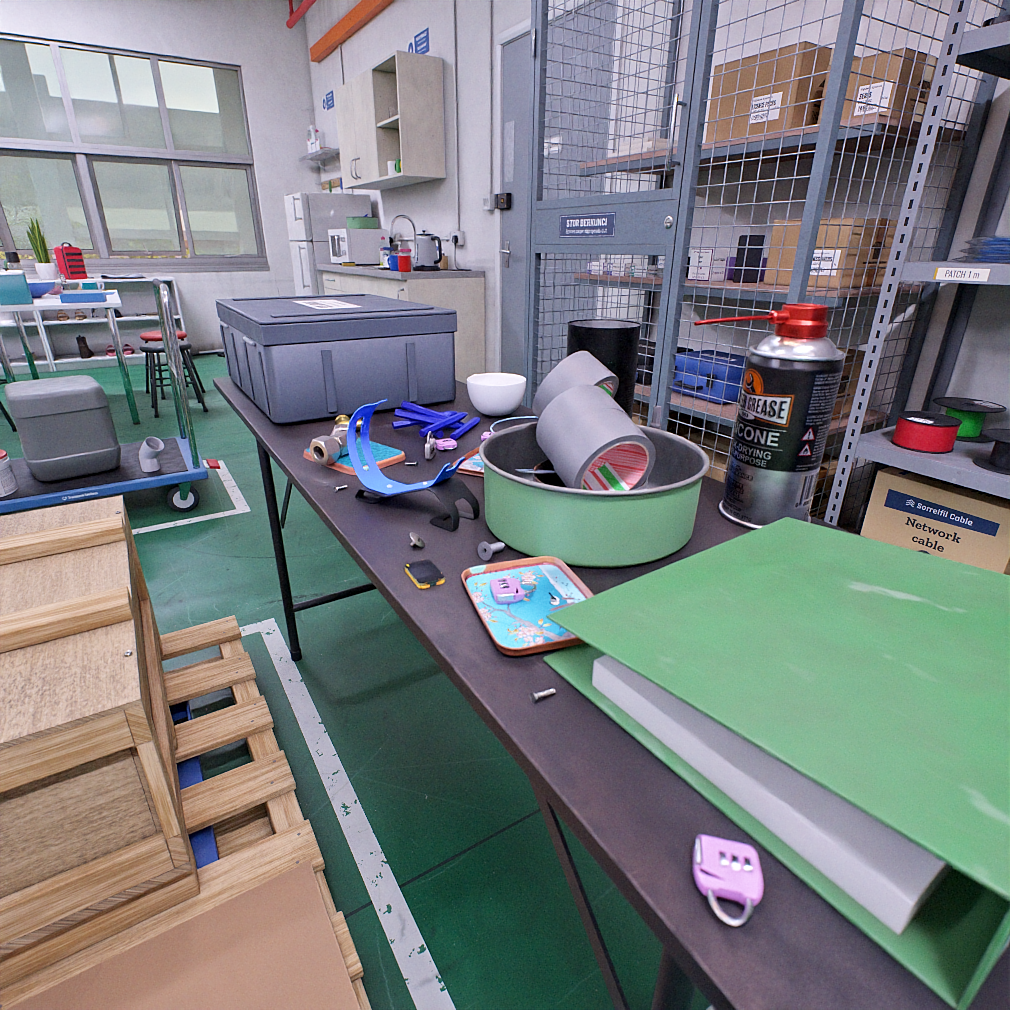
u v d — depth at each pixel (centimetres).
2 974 80.1
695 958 27.3
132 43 516.3
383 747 136.7
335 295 142.9
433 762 132.8
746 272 188.9
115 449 242.6
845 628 40.8
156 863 84.9
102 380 500.8
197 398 429.7
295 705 148.9
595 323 86.8
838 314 206.3
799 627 41.3
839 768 29.0
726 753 35.0
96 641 86.3
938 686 34.5
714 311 248.8
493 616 51.5
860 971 26.7
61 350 560.6
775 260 179.6
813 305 63.4
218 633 154.7
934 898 29.5
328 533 237.6
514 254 361.6
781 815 32.0
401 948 97.6
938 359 181.0
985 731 30.8
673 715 37.8
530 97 214.7
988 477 141.4
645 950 97.5
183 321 607.7
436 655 48.6
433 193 430.4
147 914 88.8
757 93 175.0
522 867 110.5
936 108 135.1
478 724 143.3
